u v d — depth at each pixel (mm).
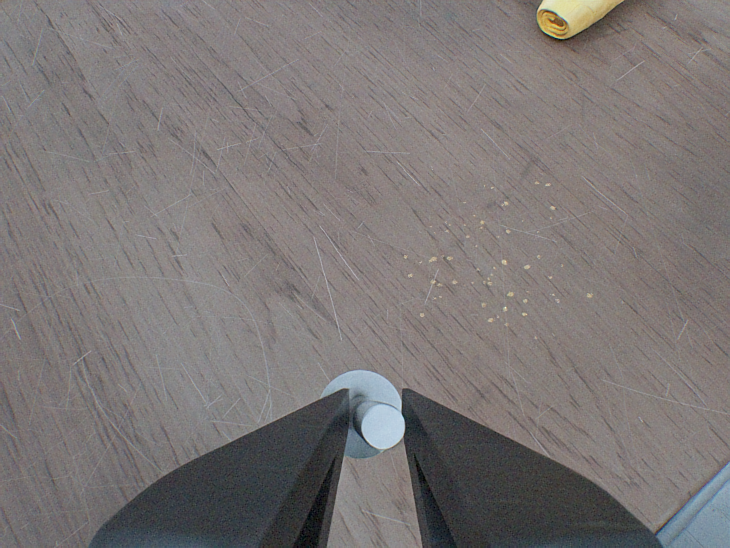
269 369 271
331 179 322
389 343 276
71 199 319
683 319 279
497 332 278
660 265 293
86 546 237
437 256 298
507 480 86
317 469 104
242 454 96
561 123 338
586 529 71
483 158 327
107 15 390
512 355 272
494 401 262
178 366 273
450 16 383
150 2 395
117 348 277
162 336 280
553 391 264
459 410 261
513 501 79
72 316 285
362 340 277
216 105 349
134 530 70
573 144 331
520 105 345
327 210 312
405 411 136
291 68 363
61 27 385
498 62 362
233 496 81
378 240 303
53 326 283
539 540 69
